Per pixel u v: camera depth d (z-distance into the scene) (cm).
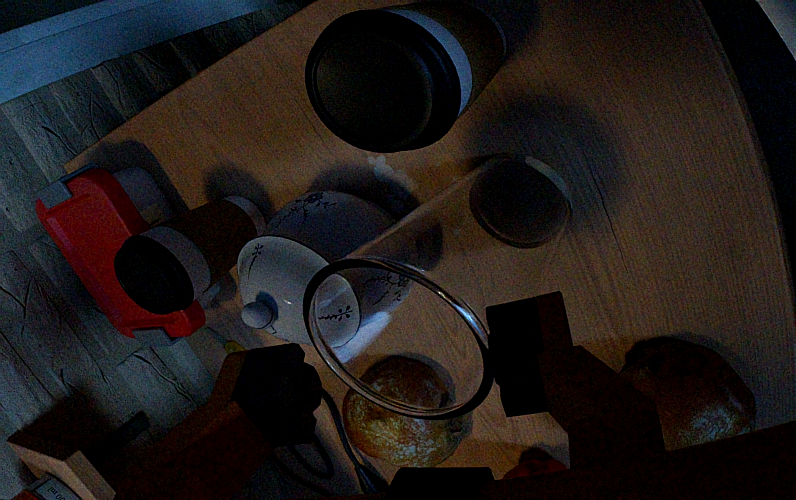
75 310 66.2
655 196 25.7
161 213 54.5
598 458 7.0
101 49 82.3
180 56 77.7
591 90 25.3
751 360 25.1
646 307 29.3
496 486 6.9
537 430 40.5
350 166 39.7
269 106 41.3
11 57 75.6
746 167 20.9
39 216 61.1
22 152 65.9
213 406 12.3
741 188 21.7
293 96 39.4
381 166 37.9
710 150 22.1
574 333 34.1
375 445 44.7
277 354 12.7
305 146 41.4
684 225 25.2
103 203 51.4
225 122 45.1
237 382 12.6
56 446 51.7
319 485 68.0
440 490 7.2
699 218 24.3
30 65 76.8
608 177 27.3
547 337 9.4
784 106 66.6
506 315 10.3
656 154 24.5
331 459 62.9
